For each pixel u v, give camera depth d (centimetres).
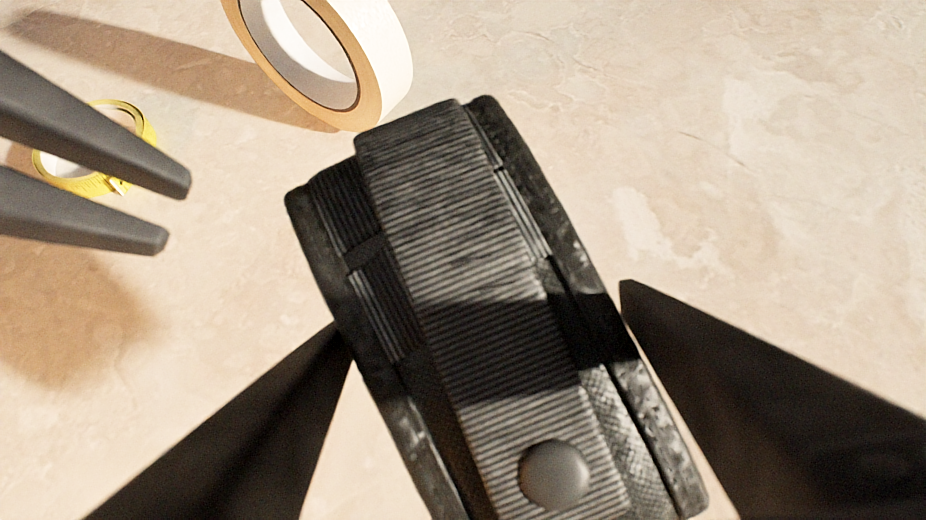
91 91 41.8
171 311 31.8
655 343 13.2
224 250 33.5
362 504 25.8
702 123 34.8
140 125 37.5
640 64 37.8
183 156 37.6
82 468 27.9
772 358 9.9
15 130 12.0
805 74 36.0
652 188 32.8
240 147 37.6
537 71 38.4
